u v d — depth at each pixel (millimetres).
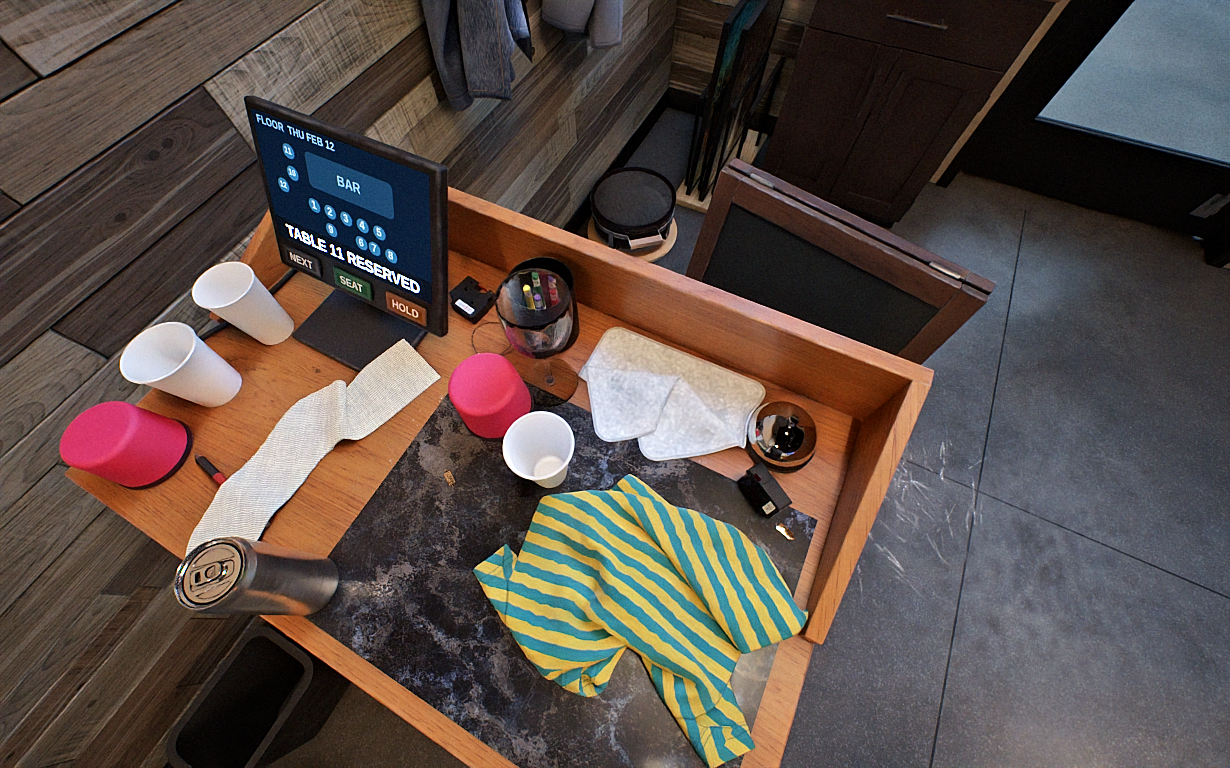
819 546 501
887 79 1538
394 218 506
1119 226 2007
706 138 1922
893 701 1271
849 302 927
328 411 575
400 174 474
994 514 1485
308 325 633
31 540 720
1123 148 1832
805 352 510
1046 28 1590
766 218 929
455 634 471
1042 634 1333
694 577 468
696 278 1123
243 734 1163
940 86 1494
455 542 511
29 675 798
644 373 584
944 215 2061
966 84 1453
